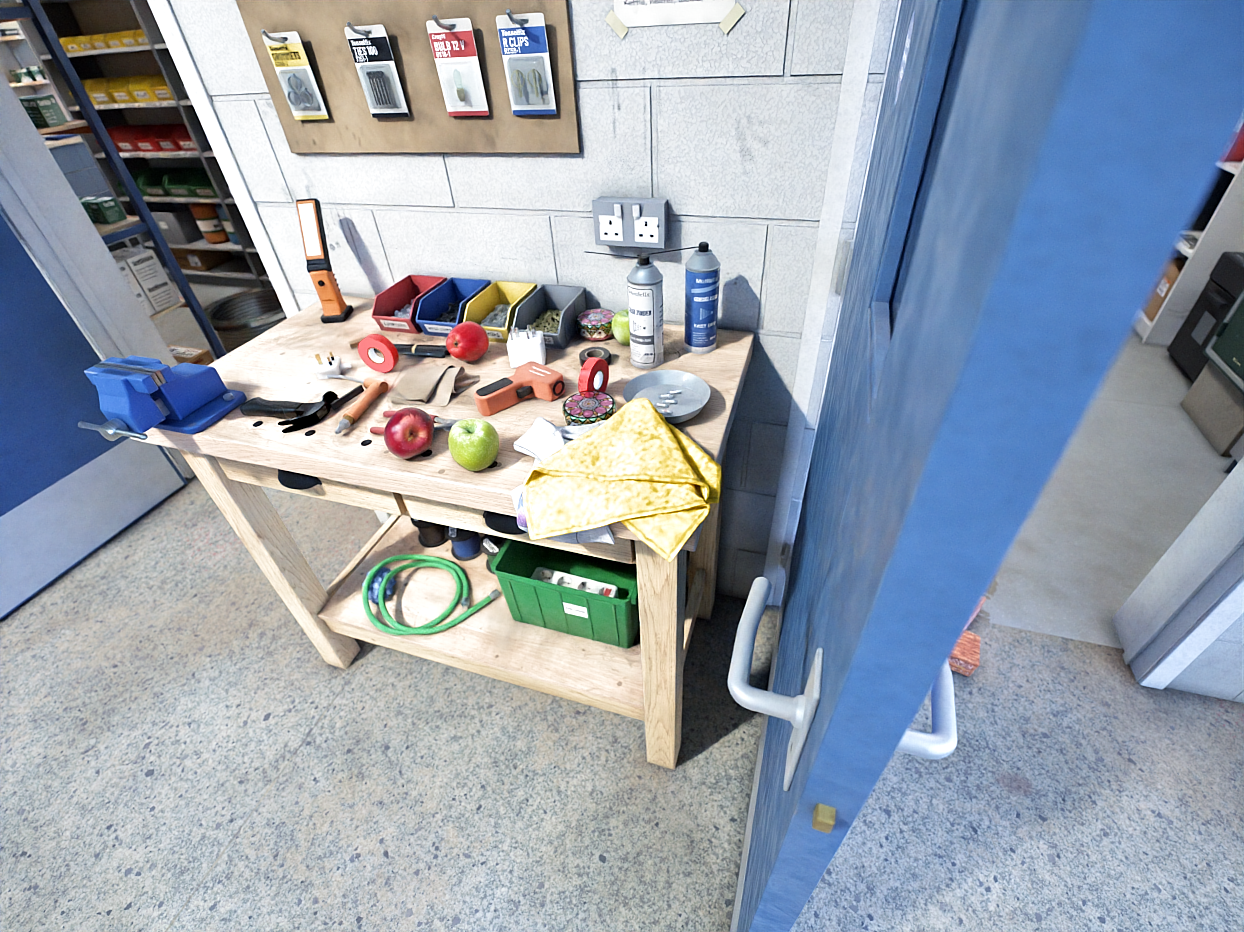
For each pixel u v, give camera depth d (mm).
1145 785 1283
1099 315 158
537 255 1241
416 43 1035
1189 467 2111
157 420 973
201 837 1300
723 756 1390
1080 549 1834
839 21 846
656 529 766
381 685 1585
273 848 1277
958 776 1324
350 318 1361
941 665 268
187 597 1867
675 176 1054
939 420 195
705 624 1689
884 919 1124
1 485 1764
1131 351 2790
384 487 923
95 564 2005
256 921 1171
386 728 1487
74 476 1948
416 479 883
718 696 1512
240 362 1211
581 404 936
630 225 1100
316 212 1257
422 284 1364
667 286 1195
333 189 1292
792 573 1233
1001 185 167
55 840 1305
